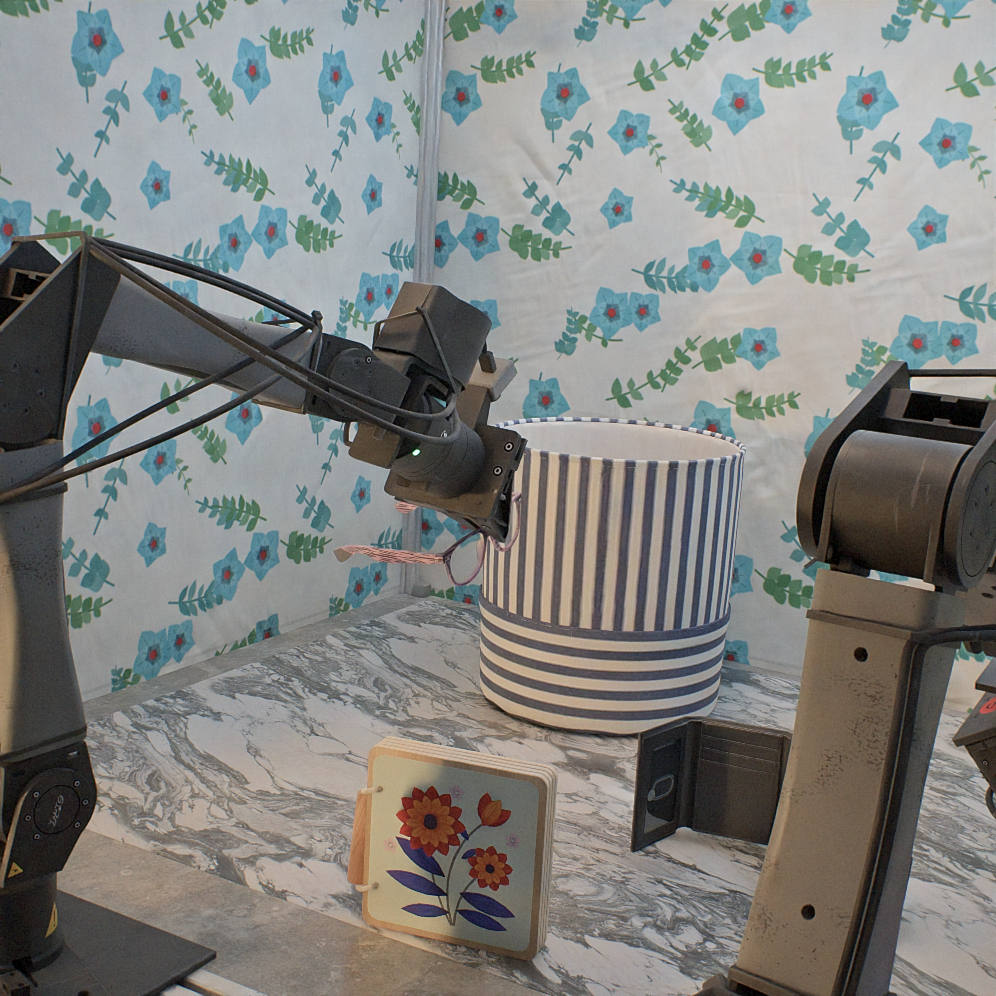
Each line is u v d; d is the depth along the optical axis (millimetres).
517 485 1552
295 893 1191
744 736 1315
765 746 1310
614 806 1395
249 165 1686
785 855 706
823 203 1717
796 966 688
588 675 1549
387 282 1946
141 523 1624
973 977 1120
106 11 1475
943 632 674
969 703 1713
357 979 1069
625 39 1812
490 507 1169
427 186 1962
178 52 1566
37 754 925
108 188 1512
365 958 1099
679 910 1199
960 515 667
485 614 1628
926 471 681
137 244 1557
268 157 1712
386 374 1066
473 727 1578
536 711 1579
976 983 1111
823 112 1702
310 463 1864
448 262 1985
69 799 941
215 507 1724
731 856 1303
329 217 1823
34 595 904
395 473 1217
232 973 1068
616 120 1833
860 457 699
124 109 1514
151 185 1562
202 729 1529
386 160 1905
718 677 1641
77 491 1537
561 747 1535
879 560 700
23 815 920
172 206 1592
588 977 1089
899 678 668
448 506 1185
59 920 1034
